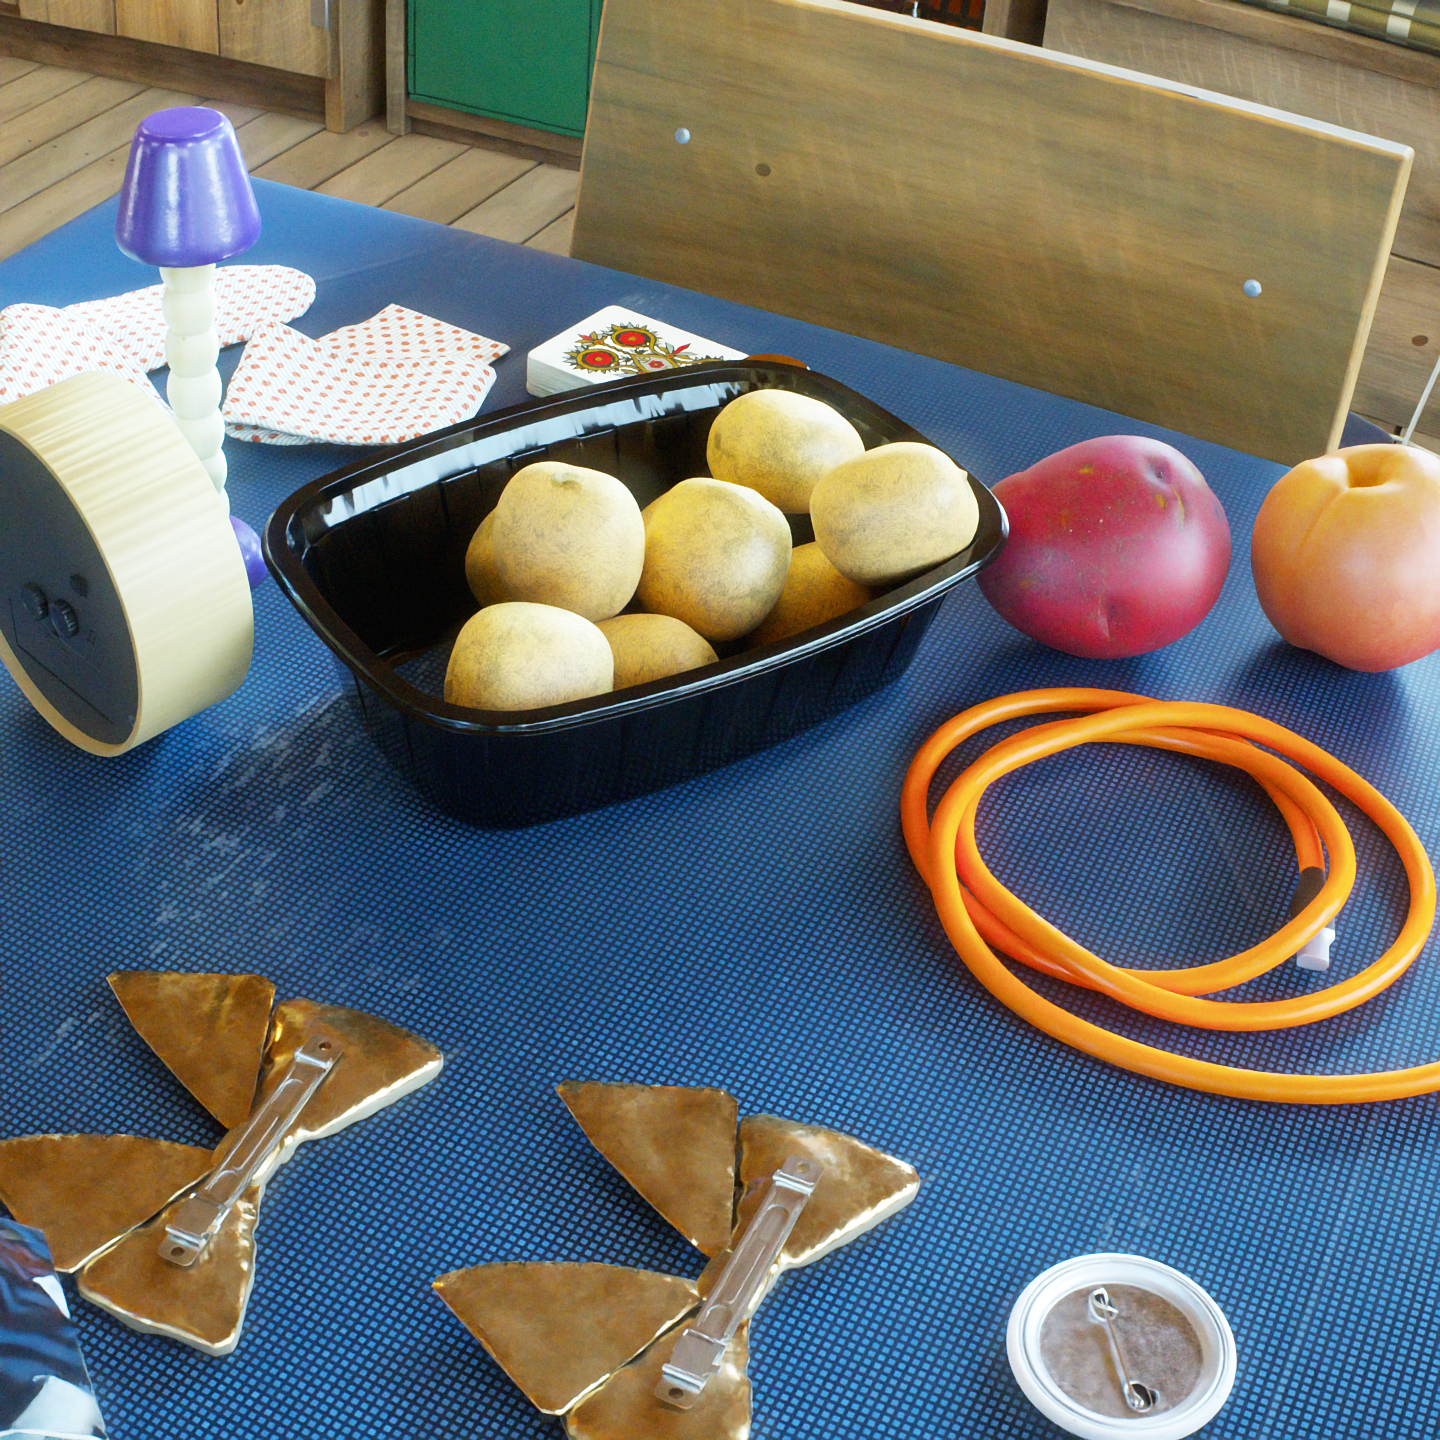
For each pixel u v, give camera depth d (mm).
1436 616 670
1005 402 833
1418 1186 532
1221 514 694
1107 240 901
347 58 2838
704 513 639
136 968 565
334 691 666
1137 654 690
